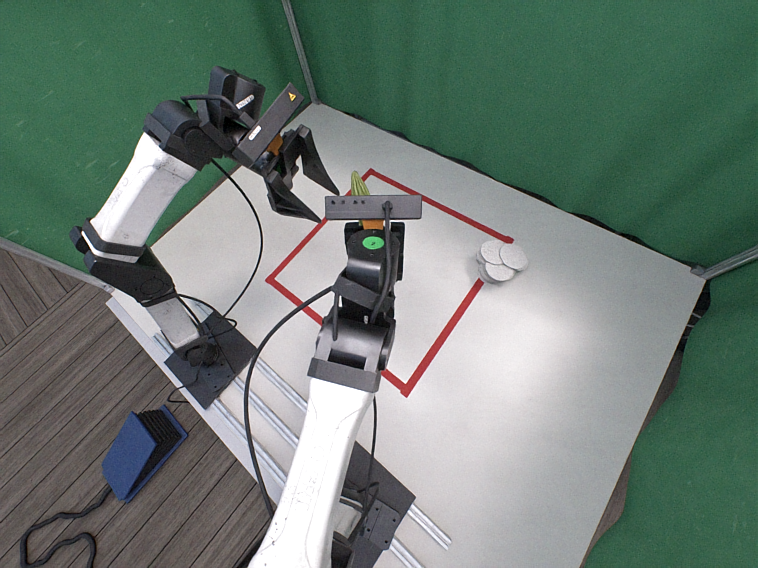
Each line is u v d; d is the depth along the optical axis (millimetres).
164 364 839
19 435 1552
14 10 566
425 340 773
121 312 928
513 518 604
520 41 639
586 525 586
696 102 540
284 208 506
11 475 1473
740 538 394
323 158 1090
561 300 771
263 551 236
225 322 837
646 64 542
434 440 678
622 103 607
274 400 758
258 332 840
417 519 606
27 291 1942
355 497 523
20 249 739
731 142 550
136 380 1596
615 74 584
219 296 904
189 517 1314
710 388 576
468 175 975
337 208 369
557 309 763
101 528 1329
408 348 770
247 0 855
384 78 936
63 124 703
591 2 525
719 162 585
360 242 315
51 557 1307
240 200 1055
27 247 768
